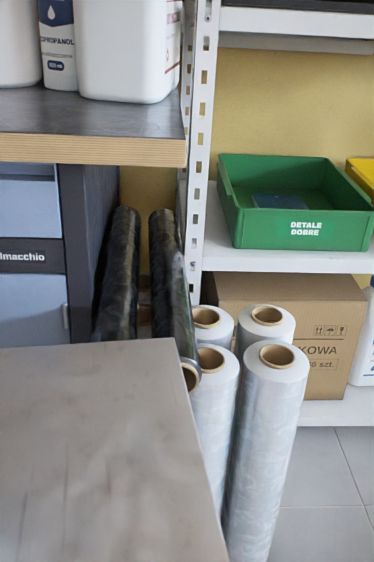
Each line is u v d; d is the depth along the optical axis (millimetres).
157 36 730
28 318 781
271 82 1281
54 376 525
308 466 1245
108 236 998
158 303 794
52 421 472
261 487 861
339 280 1204
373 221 1007
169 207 1436
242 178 1321
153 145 623
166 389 517
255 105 1307
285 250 1031
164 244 952
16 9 781
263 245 1021
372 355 1269
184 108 1281
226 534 966
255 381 763
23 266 738
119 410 489
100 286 831
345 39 1250
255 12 782
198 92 834
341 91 1301
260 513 897
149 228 1055
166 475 427
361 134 1359
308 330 1162
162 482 421
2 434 456
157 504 403
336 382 1246
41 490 409
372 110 1329
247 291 1139
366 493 1186
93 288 790
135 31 722
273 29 795
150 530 384
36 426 466
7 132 607
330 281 1198
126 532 381
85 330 798
